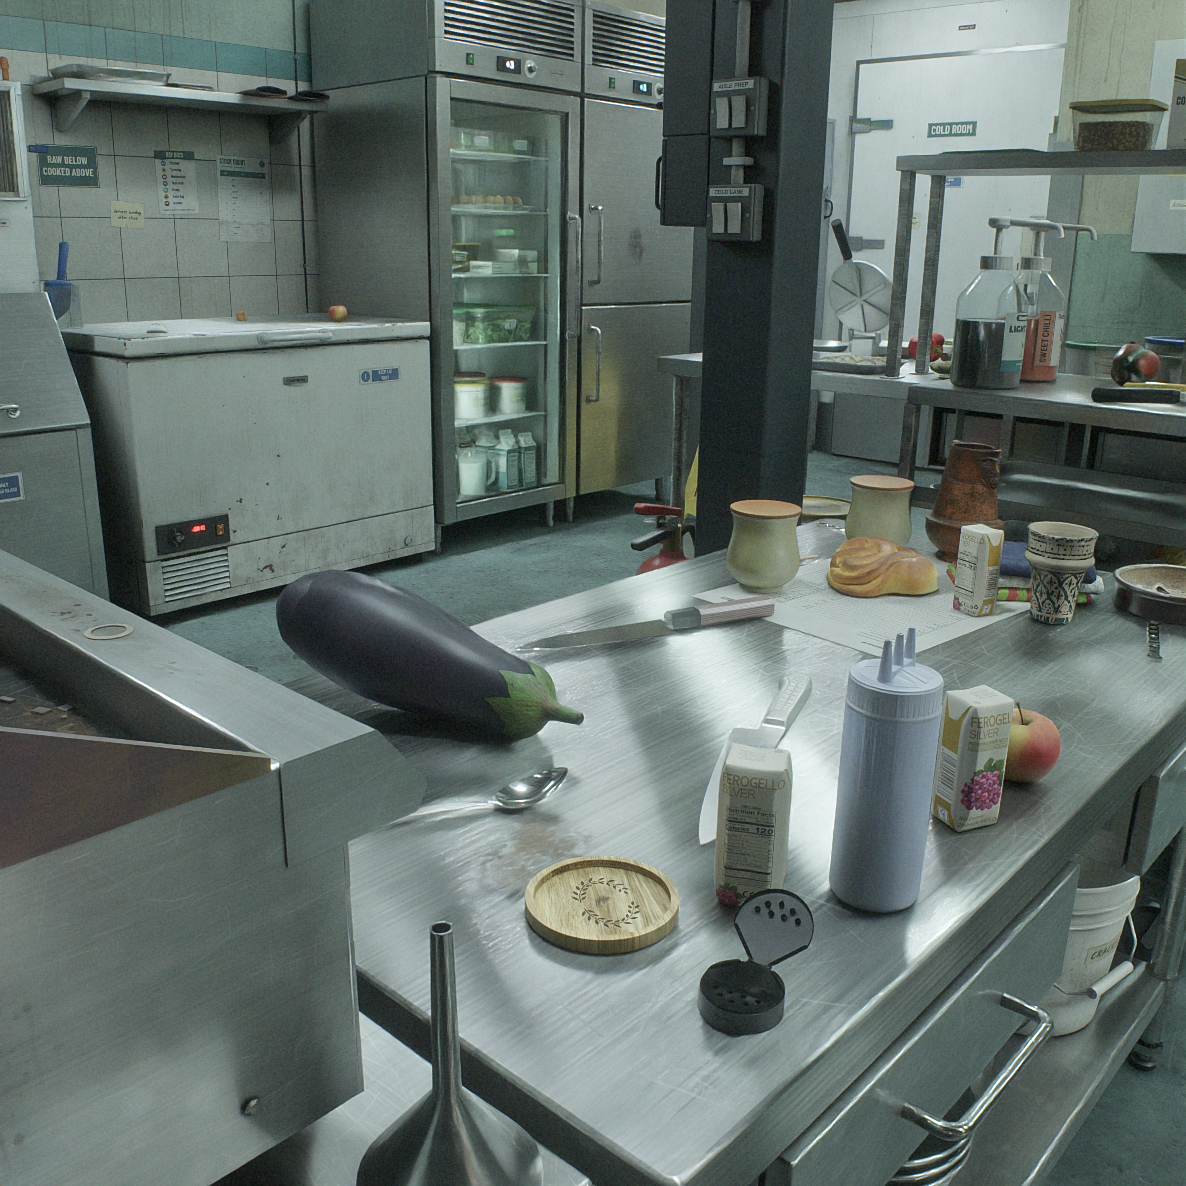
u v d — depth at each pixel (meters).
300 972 0.488
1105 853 1.081
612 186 4.360
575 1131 0.551
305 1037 0.498
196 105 3.728
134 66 3.630
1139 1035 1.456
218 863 0.444
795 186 1.787
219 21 3.809
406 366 3.831
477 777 0.910
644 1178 0.522
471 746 0.966
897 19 5.634
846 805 0.719
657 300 4.700
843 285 2.812
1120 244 3.690
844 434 6.255
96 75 3.346
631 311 4.594
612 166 4.336
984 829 0.837
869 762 0.698
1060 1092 1.314
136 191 3.730
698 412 5.816
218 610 3.530
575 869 0.768
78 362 3.317
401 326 3.773
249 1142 0.485
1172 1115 1.488
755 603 1.299
